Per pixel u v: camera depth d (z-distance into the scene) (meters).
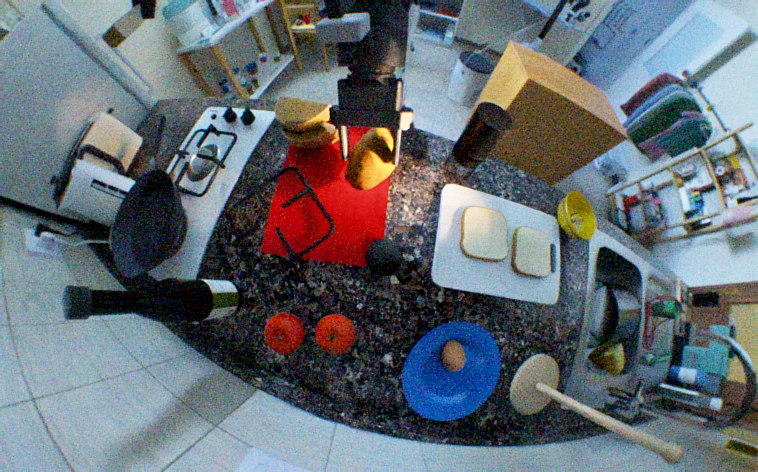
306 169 0.396
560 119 0.796
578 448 0.196
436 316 0.336
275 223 0.369
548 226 0.365
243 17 0.780
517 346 0.320
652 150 0.831
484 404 0.295
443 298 0.343
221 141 0.410
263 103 0.446
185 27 0.611
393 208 0.379
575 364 0.300
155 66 0.689
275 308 0.334
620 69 1.160
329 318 0.294
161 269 0.336
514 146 1.140
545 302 0.328
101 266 0.289
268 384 0.272
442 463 0.200
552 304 0.338
